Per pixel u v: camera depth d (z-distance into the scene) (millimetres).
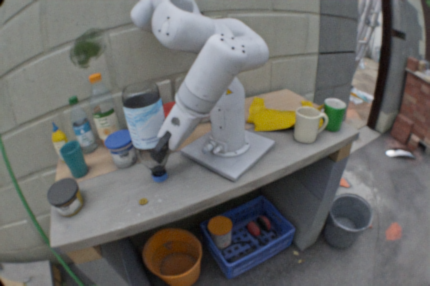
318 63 1159
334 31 1096
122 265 694
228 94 572
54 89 666
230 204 1414
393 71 1706
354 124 2244
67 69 659
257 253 1029
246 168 627
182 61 851
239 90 579
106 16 637
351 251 1100
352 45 1216
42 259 964
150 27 572
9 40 457
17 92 582
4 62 487
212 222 1176
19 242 828
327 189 880
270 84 1094
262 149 689
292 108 933
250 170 640
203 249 1233
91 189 597
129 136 659
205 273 1105
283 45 1006
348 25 1120
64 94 696
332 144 715
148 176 639
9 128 616
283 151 701
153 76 830
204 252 1216
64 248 442
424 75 1594
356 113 2447
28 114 646
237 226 1340
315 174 917
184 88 417
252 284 1033
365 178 1581
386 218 1233
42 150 741
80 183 617
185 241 1114
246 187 610
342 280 958
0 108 556
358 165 1712
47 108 682
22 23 462
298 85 1174
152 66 809
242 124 643
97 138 840
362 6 1925
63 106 715
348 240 1058
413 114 1799
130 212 531
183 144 760
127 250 907
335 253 1115
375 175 1592
